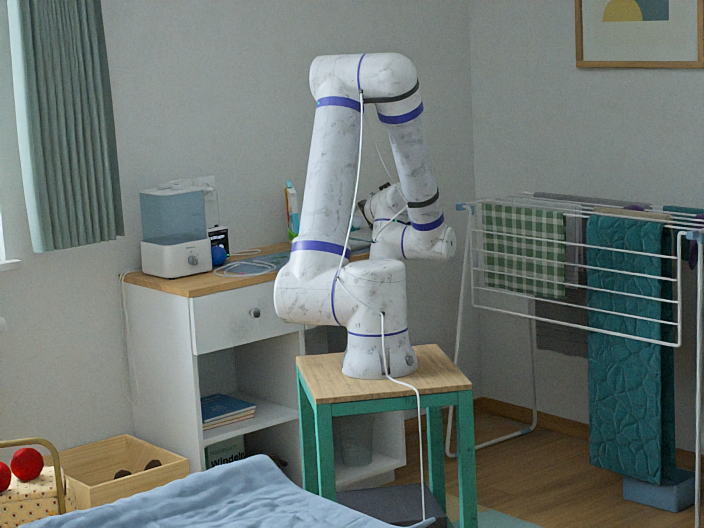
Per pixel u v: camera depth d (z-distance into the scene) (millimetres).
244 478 2919
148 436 4302
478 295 5280
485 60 5053
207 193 4439
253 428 4209
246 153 4525
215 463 4368
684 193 4459
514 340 5172
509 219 4509
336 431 4863
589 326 4288
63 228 3980
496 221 4559
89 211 4026
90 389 4256
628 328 4168
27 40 3848
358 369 3569
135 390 4319
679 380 4598
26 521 3299
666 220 4105
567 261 4503
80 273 4189
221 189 4479
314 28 4642
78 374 4224
